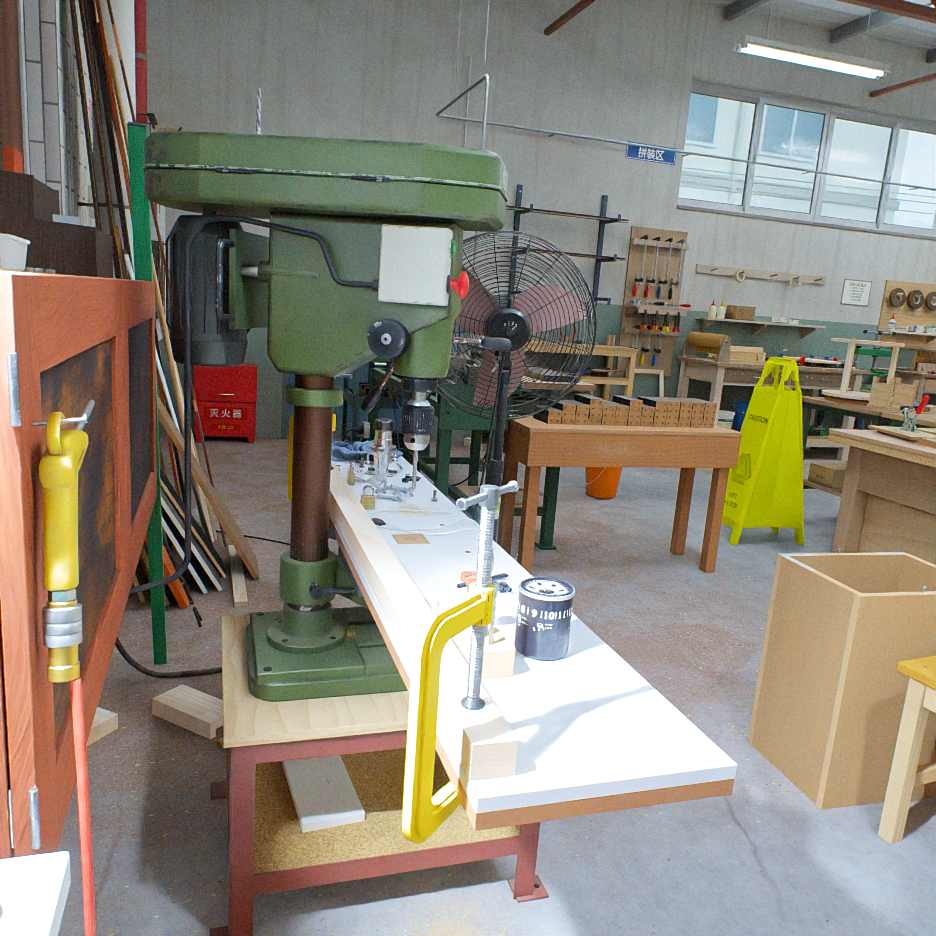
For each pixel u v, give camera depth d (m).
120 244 2.991
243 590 2.899
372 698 1.412
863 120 7.095
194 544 2.896
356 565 1.309
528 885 1.515
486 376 2.741
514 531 4.003
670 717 0.872
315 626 1.474
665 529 4.254
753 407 4.113
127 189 3.004
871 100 6.920
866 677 1.812
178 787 1.775
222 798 1.748
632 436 3.273
